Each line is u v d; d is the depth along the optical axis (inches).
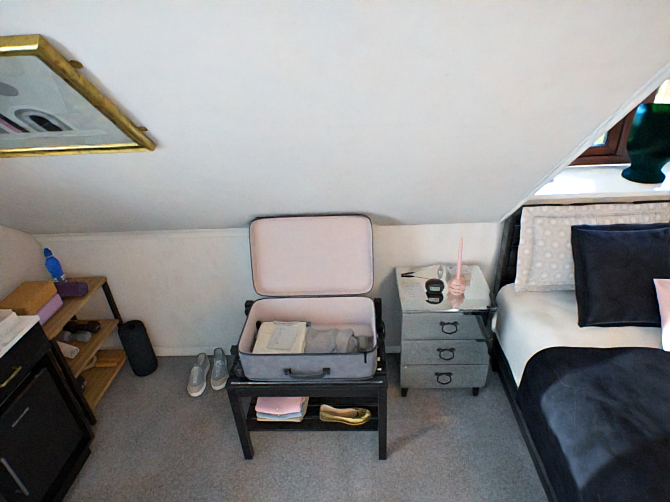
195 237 88.34
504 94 40.34
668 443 51.64
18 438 63.87
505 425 82.48
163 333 102.14
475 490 71.73
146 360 97.51
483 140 49.54
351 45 33.40
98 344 89.77
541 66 36.28
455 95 40.39
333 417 76.93
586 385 59.49
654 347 67.39
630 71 37.13
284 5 29.35
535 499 69.90
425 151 52.19
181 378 98.04
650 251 69.89
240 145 49.94
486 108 42.72
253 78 37.37
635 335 70.12
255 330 78.97
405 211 76.08
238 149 50.96
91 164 54.58
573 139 49.60
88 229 84.91
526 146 51.23
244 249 89.34
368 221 77.65
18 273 84.67
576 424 55.42
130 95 39.66
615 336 70.01
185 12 29.85
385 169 57.46
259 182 61.46
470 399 88.38
